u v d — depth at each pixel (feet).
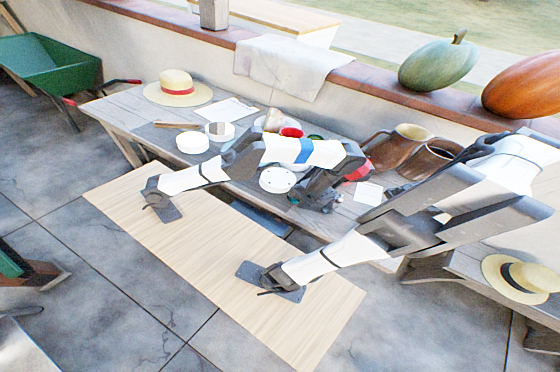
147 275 4.055
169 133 2.926
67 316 3.576
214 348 3.455
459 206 0.706
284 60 2.765
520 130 0.845
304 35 4.669
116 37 4.292
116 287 3.901
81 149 5.920
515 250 3.224
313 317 1.621
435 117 2.424
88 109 3.124
